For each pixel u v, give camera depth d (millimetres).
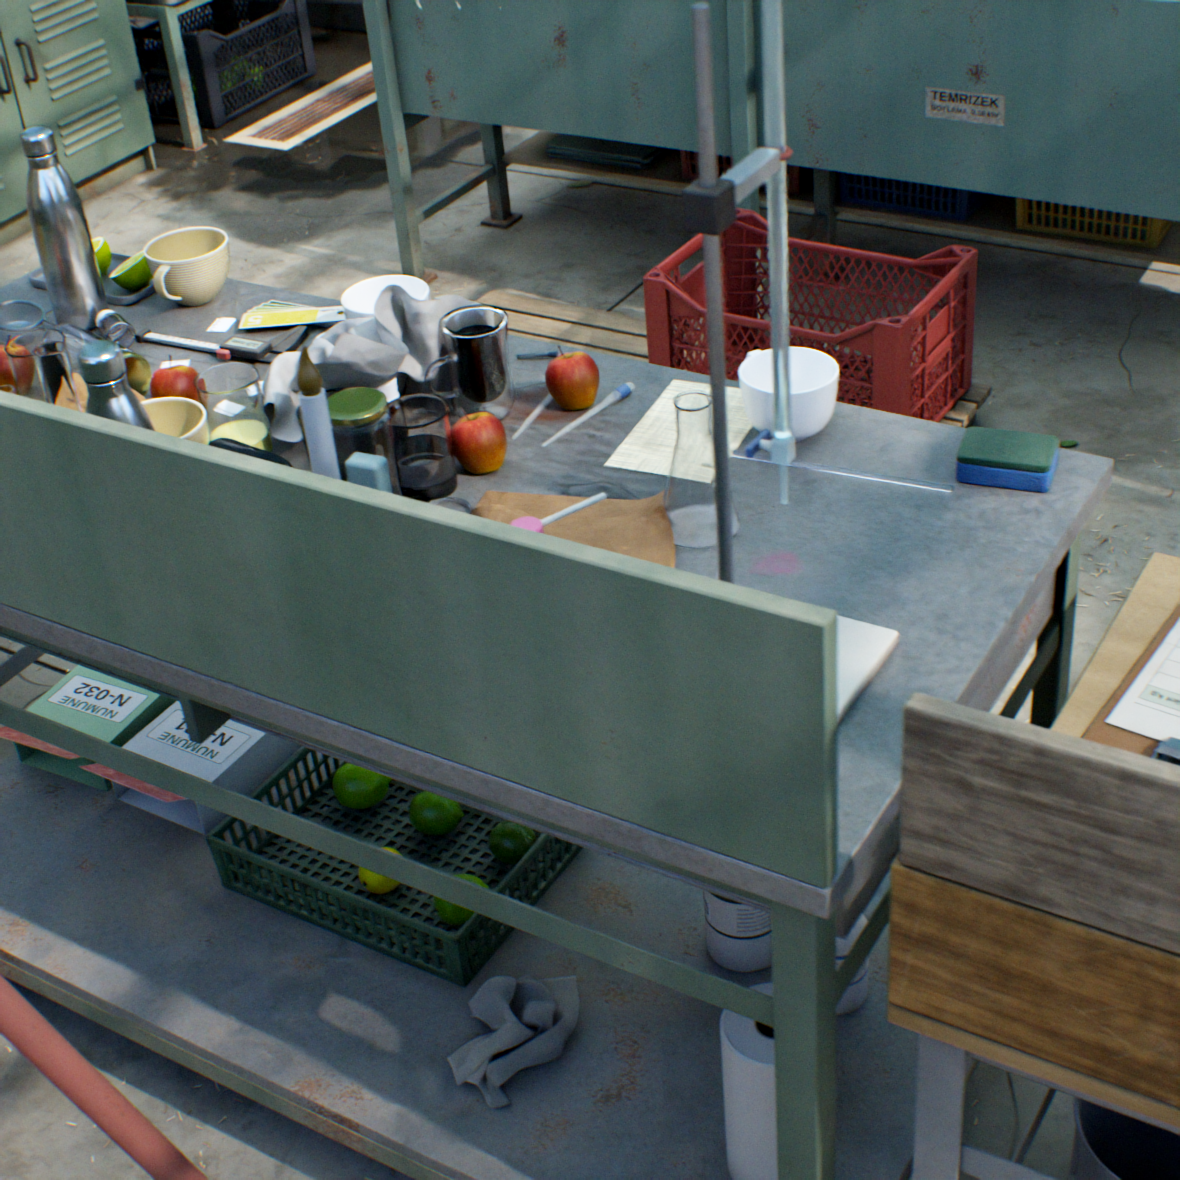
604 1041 2079
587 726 1392
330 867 2358
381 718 1530
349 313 2101
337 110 5470
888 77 3443
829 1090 1551
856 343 3185
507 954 2208
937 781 1228
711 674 1289
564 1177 1925
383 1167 2196
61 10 4711
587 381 1969
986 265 4181
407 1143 1980
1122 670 1695
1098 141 3287
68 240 2213
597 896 2279
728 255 3617
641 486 1854
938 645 1587
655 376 2052
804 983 1450
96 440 1537
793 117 3600
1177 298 3963
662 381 2041
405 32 4004
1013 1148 2139
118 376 1636
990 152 3414
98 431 1529
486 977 2179
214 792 1789
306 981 2197
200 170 5147
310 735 1601
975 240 4304
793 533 1757
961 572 1678
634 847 1440
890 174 3553
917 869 1288
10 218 4811
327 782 2496
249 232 4724
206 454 1475
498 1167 1943
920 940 1320
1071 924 1232
